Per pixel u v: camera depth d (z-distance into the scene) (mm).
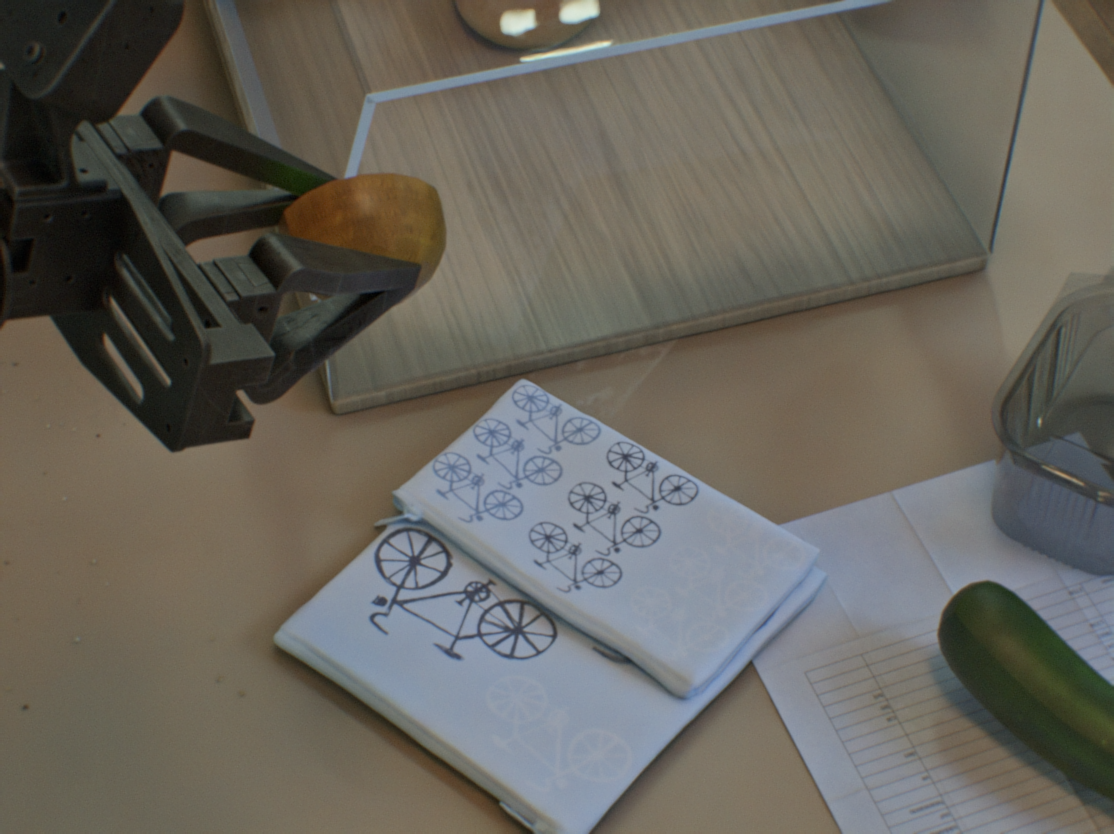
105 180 647
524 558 1037
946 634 976
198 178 1230
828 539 1063
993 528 1068
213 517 1072
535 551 1041
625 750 972
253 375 644
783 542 1039
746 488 1085
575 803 953
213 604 1038
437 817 963
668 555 1039
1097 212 1214
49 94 603
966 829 959
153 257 643
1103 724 944
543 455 1081
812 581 1034
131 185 689
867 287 1164
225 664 1016
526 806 954
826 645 1023
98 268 667
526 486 1068
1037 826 960
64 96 606
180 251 670
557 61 983
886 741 988
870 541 1063
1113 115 1267
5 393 1125
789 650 1021
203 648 1022
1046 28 1318
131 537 1064
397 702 987
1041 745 959
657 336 1143
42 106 624
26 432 1108
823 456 1099
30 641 1024
